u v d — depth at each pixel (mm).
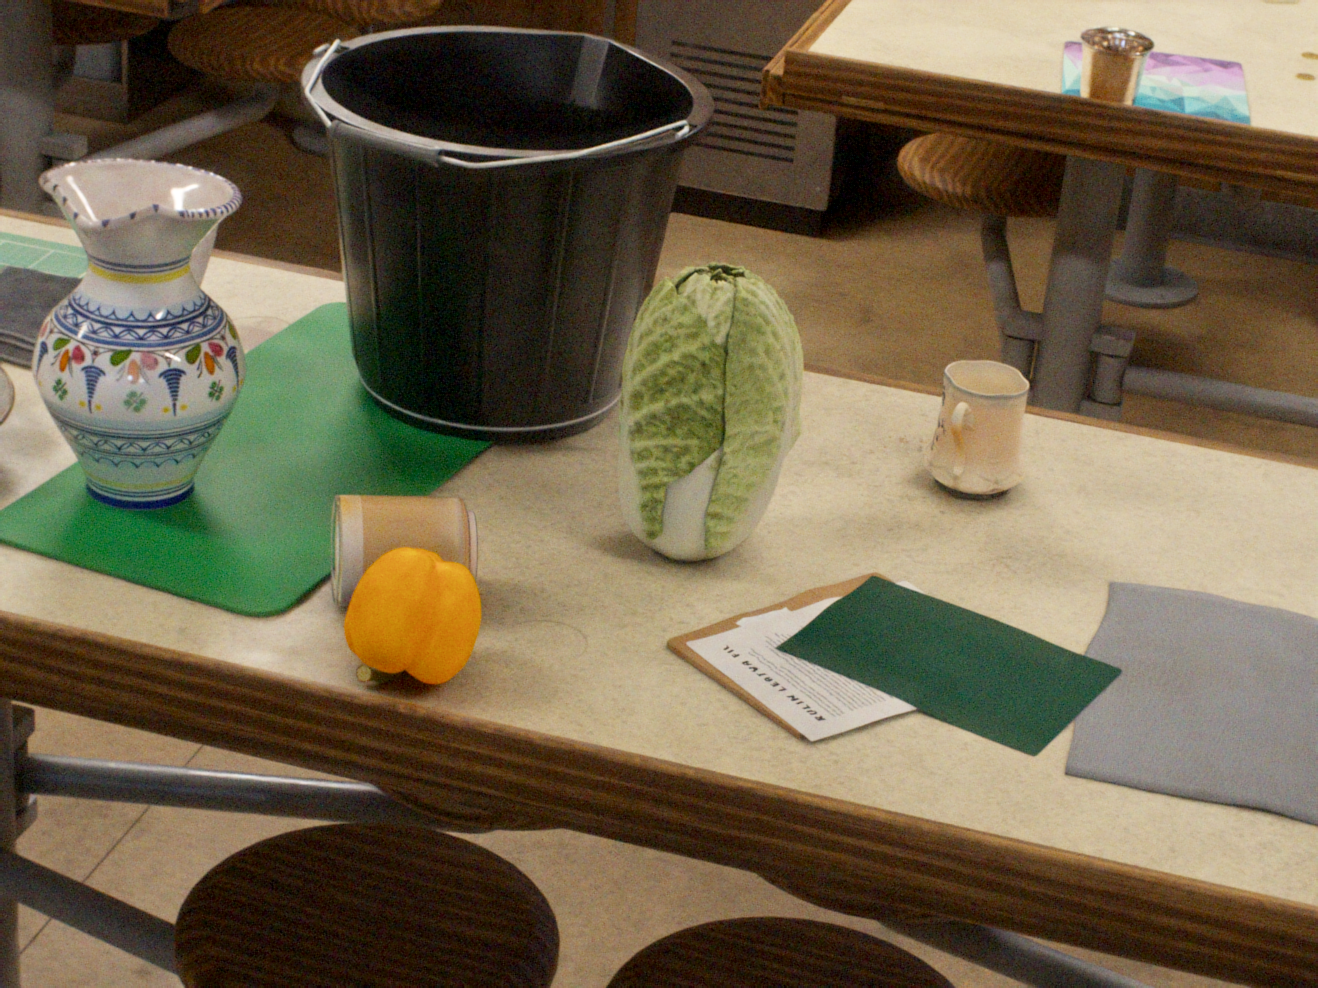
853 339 4434
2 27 3717
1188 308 4696
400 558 1820
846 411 2335
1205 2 3648
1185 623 2039
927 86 3131
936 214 5007
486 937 2110
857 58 3271
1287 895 1723
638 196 2127
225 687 1793
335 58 2211
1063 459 2287
